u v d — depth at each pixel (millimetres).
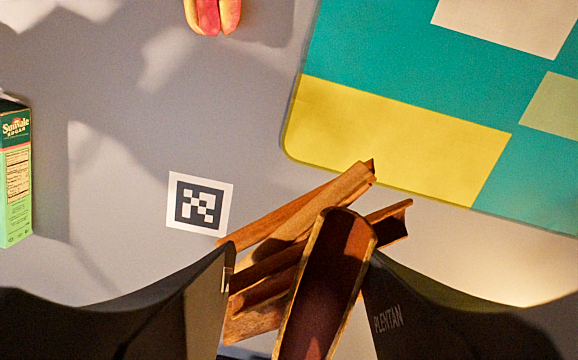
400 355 93
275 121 338
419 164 345
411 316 83
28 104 348
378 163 348
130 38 315
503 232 373
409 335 85
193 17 265
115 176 375
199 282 98
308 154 349
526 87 309
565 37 290
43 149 367
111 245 415
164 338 74
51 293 455
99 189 384
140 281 436
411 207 367
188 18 266
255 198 375
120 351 58
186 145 355
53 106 347
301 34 304
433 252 389
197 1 258
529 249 379
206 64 320
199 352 100
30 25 316
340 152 346
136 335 62
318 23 298
